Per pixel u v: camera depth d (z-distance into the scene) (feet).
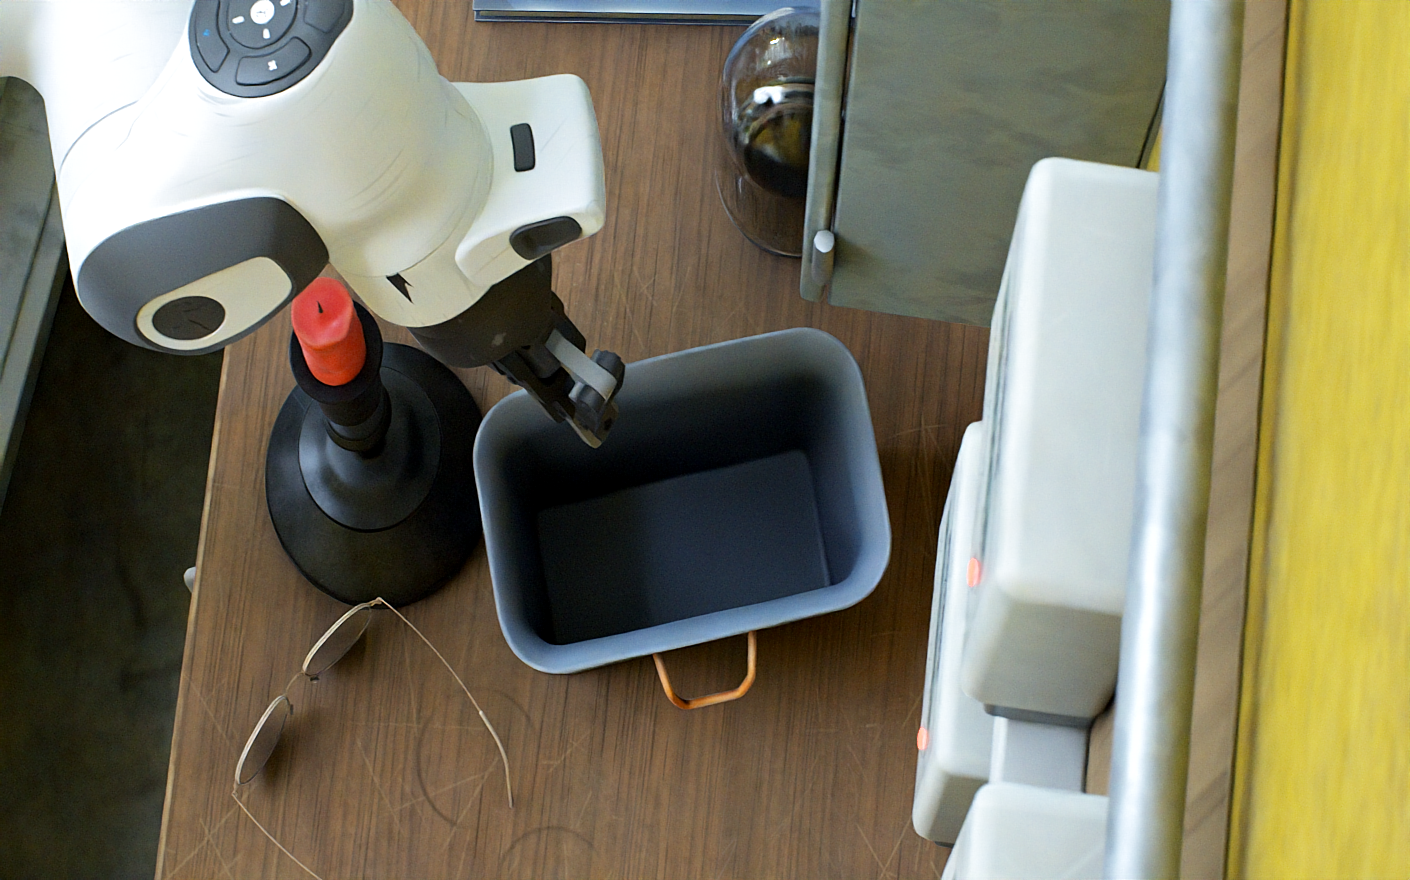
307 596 6.511
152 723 9.119
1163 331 3.155
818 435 6.403
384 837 6.420
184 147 4.862
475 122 5.139
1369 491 2.646
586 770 6.445
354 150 4.873
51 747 9.106
